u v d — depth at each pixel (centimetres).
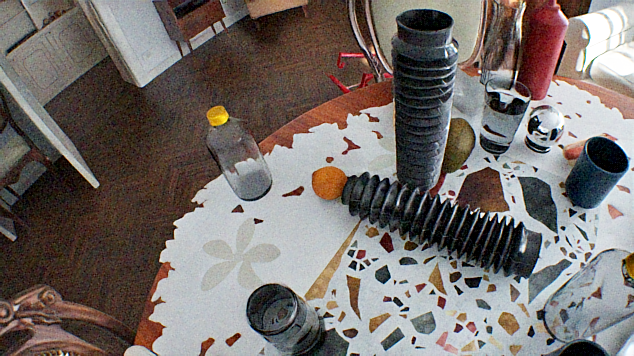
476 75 69.7
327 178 50.4
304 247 49.0
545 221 43.0
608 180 35.2
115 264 146.0
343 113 68.5
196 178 176.6
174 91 251.8
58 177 182.4
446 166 50.7
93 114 263.4
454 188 50.7
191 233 54.5
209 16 271.5
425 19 34.6
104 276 141.9
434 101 36.2
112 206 175.0
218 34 317.0
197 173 179.2
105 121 247.6
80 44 335.4
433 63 32.6
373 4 93.0
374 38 99.8
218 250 51.2
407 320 38.6
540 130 46.7
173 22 251.2
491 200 47.7
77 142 236.6
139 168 193.5
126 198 177.1
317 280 44.9
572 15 173.4
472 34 97.2
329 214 52.2
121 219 166.4
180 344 41.1
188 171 181.8
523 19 191.5
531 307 35.6
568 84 62.3
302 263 47.2
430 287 40.9
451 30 30.7
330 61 232.8
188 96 240.5
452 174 52.6
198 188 171.0
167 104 239.9
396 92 39.0
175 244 53.5
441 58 31.4
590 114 55.1
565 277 36.7
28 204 195.9
